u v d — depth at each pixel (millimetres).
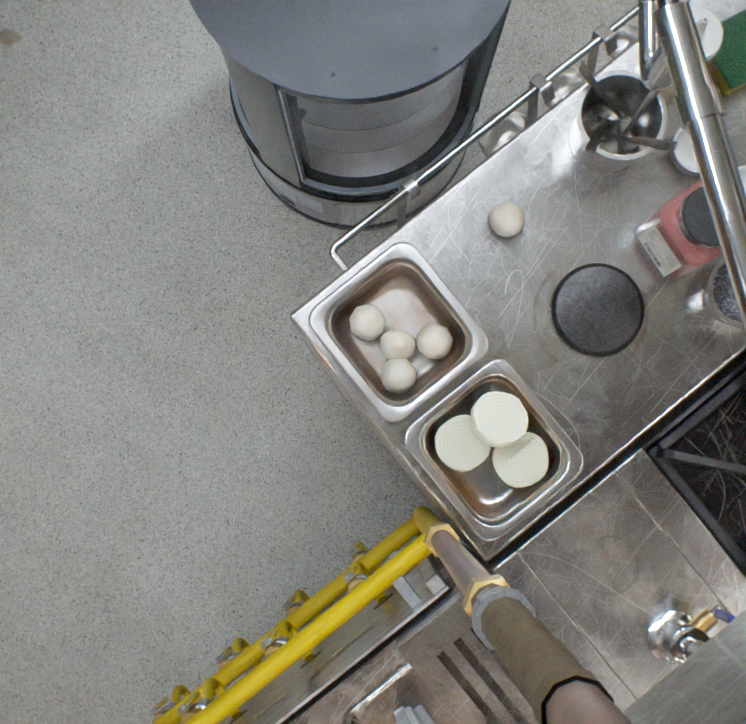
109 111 2566
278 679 1987
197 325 2534
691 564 1610
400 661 1599
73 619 2489
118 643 2486
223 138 2563
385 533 2504
